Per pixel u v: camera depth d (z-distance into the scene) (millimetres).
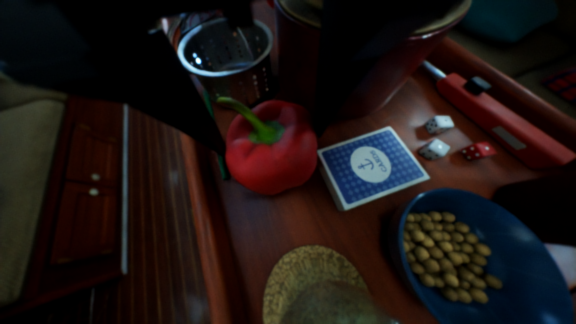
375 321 111
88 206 724
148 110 72
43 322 698
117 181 921
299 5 122
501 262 110
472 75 184
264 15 295
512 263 106
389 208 145
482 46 697
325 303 116
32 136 629
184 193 909
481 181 151
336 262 126
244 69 147
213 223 127
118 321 687
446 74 205
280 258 133
